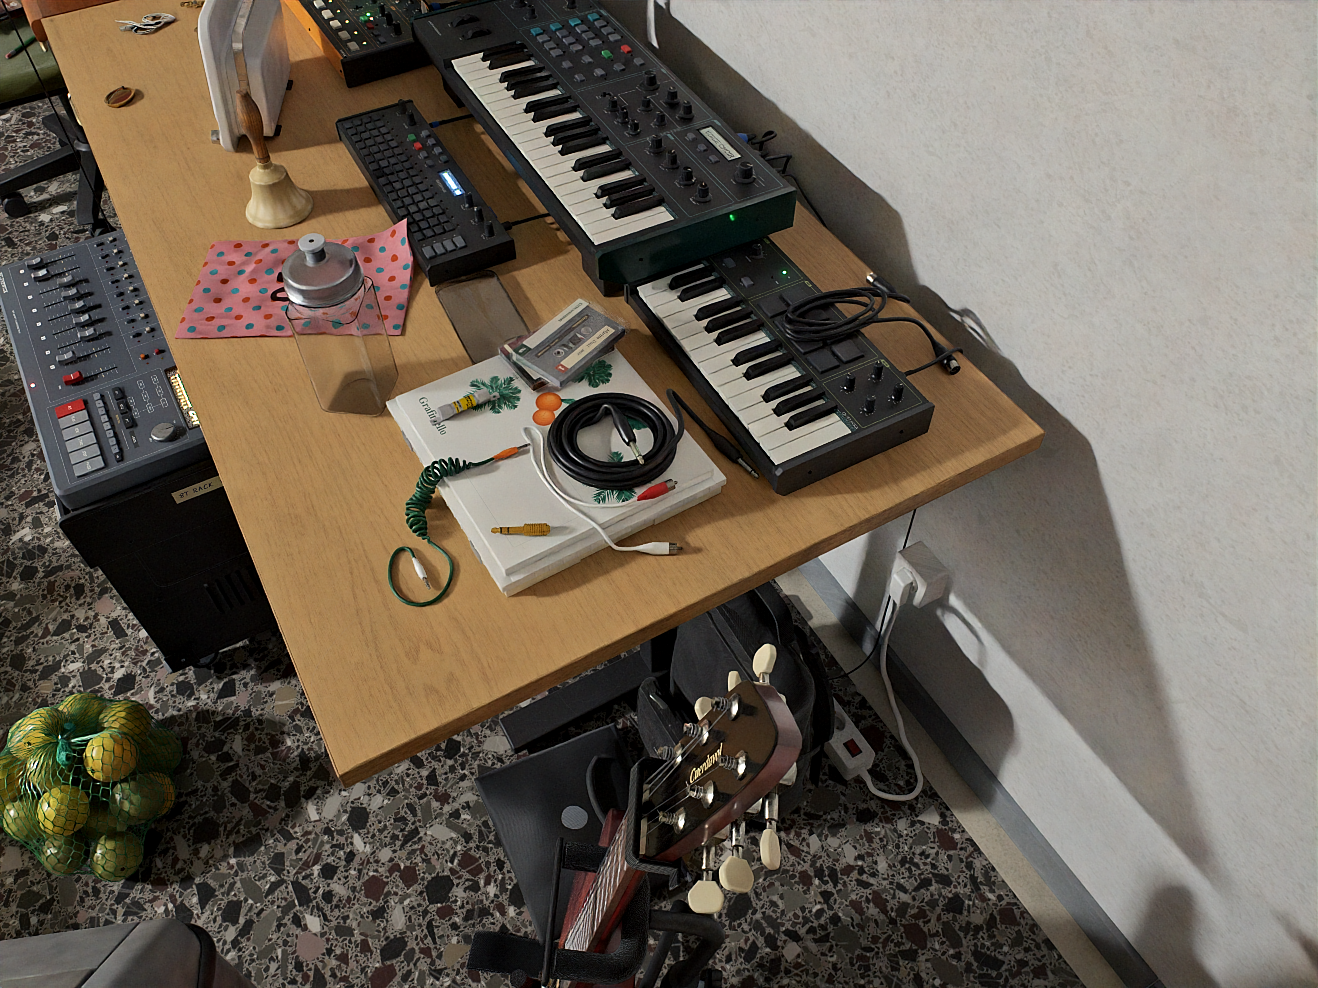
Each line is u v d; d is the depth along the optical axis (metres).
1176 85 0.846
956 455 1.057
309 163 1.381
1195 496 0.999
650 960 1.433
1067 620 1.254
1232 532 0.977
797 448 1.015
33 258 1.629
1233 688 1.054
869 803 1.607
